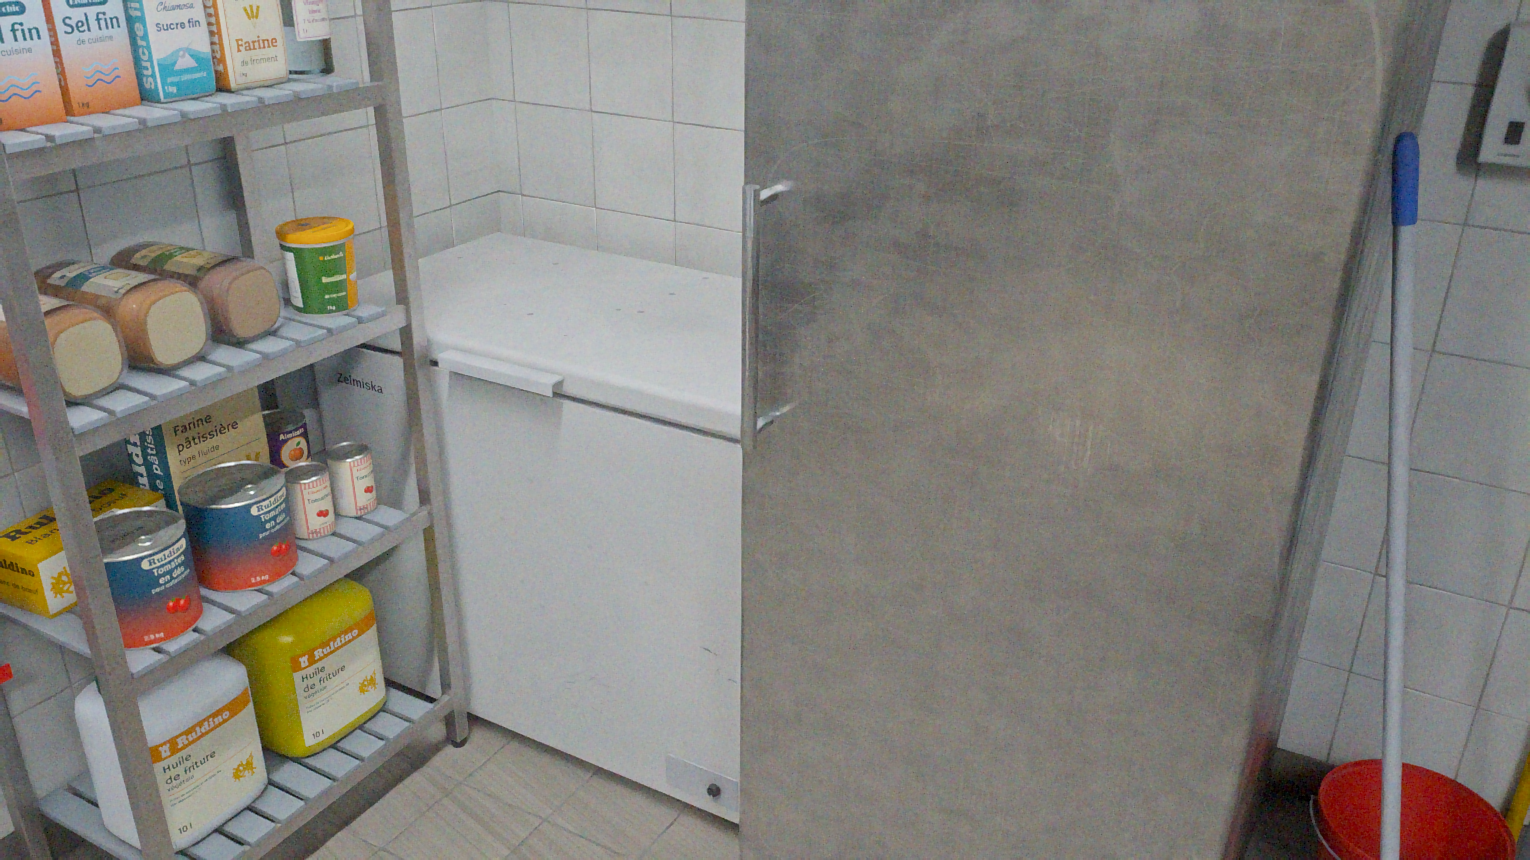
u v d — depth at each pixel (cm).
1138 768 156.2
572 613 224.0
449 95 260.3
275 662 212.4
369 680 228.8
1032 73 131.3
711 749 218.9
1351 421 200.6
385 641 255.4
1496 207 185.1
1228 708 146.9
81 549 164.3
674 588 209.0
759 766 189.7
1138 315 135.1
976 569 157.3
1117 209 132.1
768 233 154.5
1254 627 141.6
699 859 220.3
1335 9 115.4
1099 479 144.5
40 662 207.4
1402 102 131.3
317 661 216.5
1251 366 131.1
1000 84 133.4
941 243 143.5
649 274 247.0
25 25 149.2
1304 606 200.5
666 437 197.8
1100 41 126.7
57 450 158.3
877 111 141.5
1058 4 127.5
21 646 203.8
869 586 166.7
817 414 160.7
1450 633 211.2
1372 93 116.4
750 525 173.1
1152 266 132.4
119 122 156.3
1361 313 153.4
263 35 177.8
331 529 212.2
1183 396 135.9
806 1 140.9
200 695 196.8
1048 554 151.4
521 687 238.9
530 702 239.2
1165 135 126.9
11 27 147.9
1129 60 126.0
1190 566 142.8
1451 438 199.9
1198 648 146.0
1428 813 206.4
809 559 170.1
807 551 169.8
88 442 162.6
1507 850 190.7
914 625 165.4
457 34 258.4
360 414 233.1
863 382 155.5
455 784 237.1
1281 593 139.3
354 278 200.1
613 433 203.1
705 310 228.1
